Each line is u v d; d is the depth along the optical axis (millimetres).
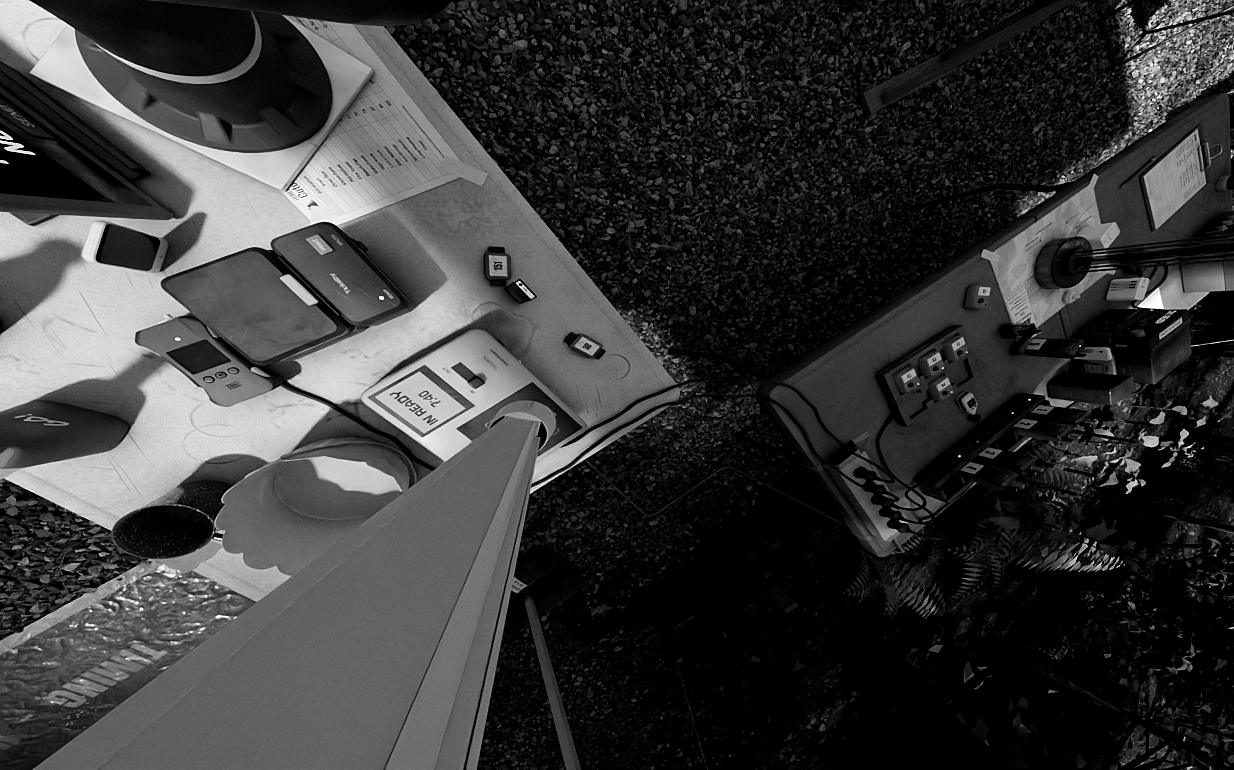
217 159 445
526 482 141
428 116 510
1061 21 1841
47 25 391
